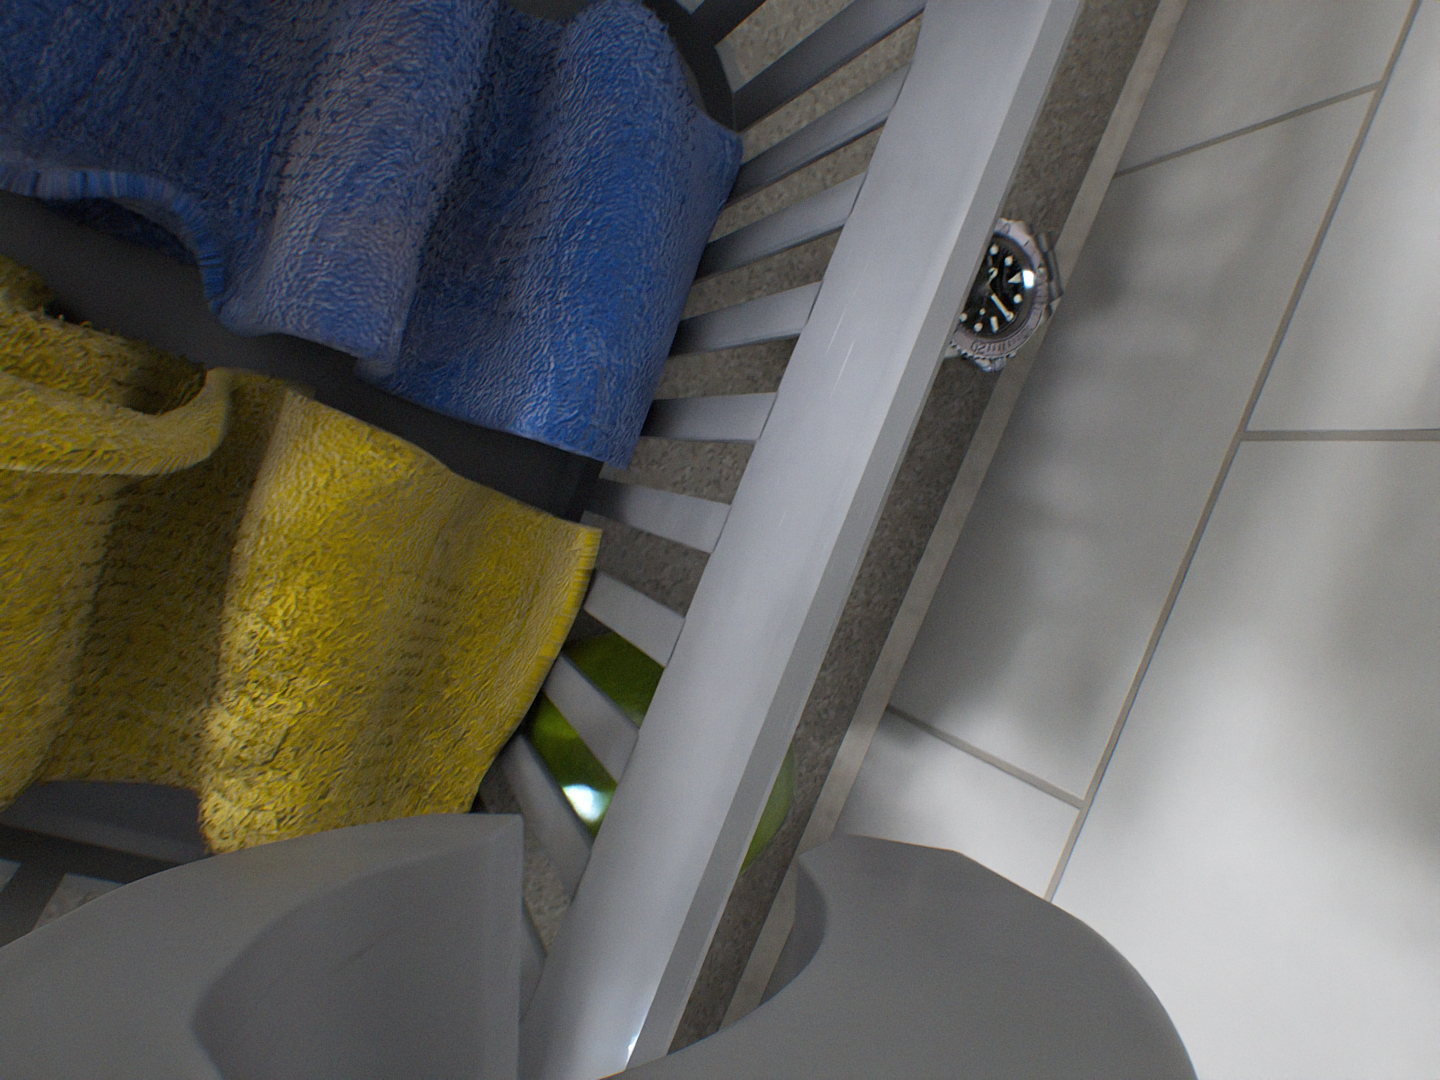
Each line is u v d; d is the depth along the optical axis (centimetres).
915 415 16.0
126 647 22.6
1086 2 33.0
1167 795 21.7
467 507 23.0
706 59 26.7
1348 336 22.5
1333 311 23.1
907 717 31.0
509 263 23.4
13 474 17.1
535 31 24.0
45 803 23.7
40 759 19.8
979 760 27.3
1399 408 20.6
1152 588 24.5
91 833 24.0
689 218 23.0
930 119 17.8
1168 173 30.8
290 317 18.4
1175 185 30.2
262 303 18.9
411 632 22.1
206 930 6.8
